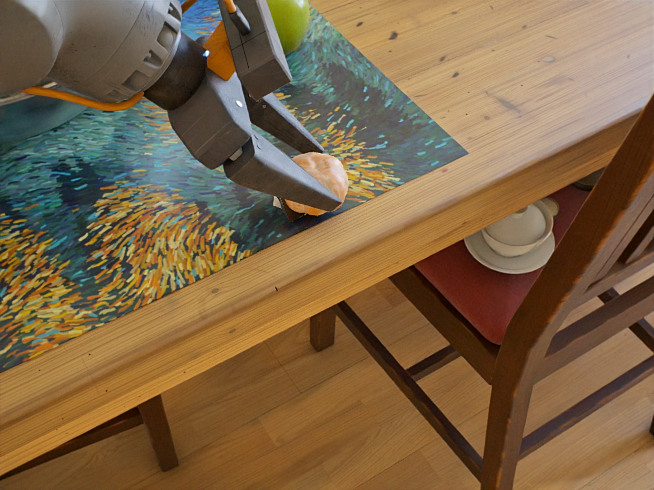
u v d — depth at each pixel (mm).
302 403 1470
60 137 789
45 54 485
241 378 1501
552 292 842
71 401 625
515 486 1375
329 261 698
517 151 786
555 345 1024
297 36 845
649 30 912
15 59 477
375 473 1387
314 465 1395
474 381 1503
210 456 1403
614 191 704
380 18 921
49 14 473
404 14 926
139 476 1379
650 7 940
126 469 1386
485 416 1458
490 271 1058
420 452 1412
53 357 633
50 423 628
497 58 877
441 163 773
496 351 1017
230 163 614
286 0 821
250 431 1434
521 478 1384
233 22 567
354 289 854
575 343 1036
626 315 1076
